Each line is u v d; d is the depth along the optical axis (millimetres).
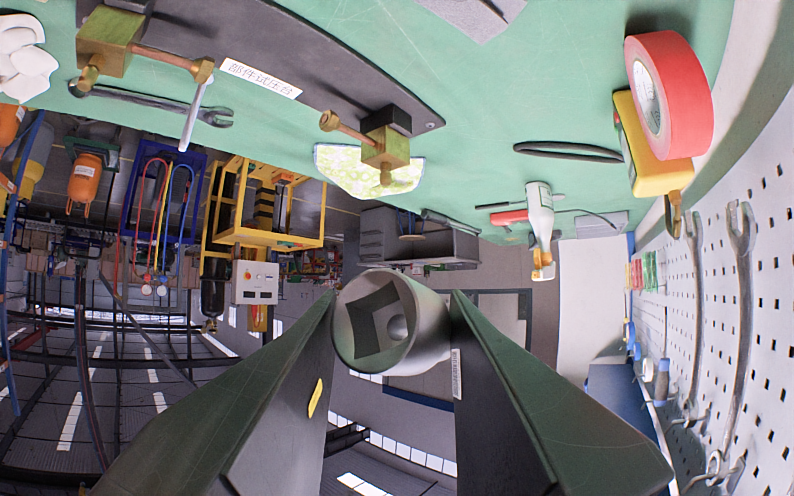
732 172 124
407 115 343
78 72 181
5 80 97
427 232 3808
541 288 2657
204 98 304
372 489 10240
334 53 239
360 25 211
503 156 462
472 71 263
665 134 141
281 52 232
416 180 581
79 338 5505
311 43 223
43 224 3176
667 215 243
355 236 4922
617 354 981
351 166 514
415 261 3007
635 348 580
